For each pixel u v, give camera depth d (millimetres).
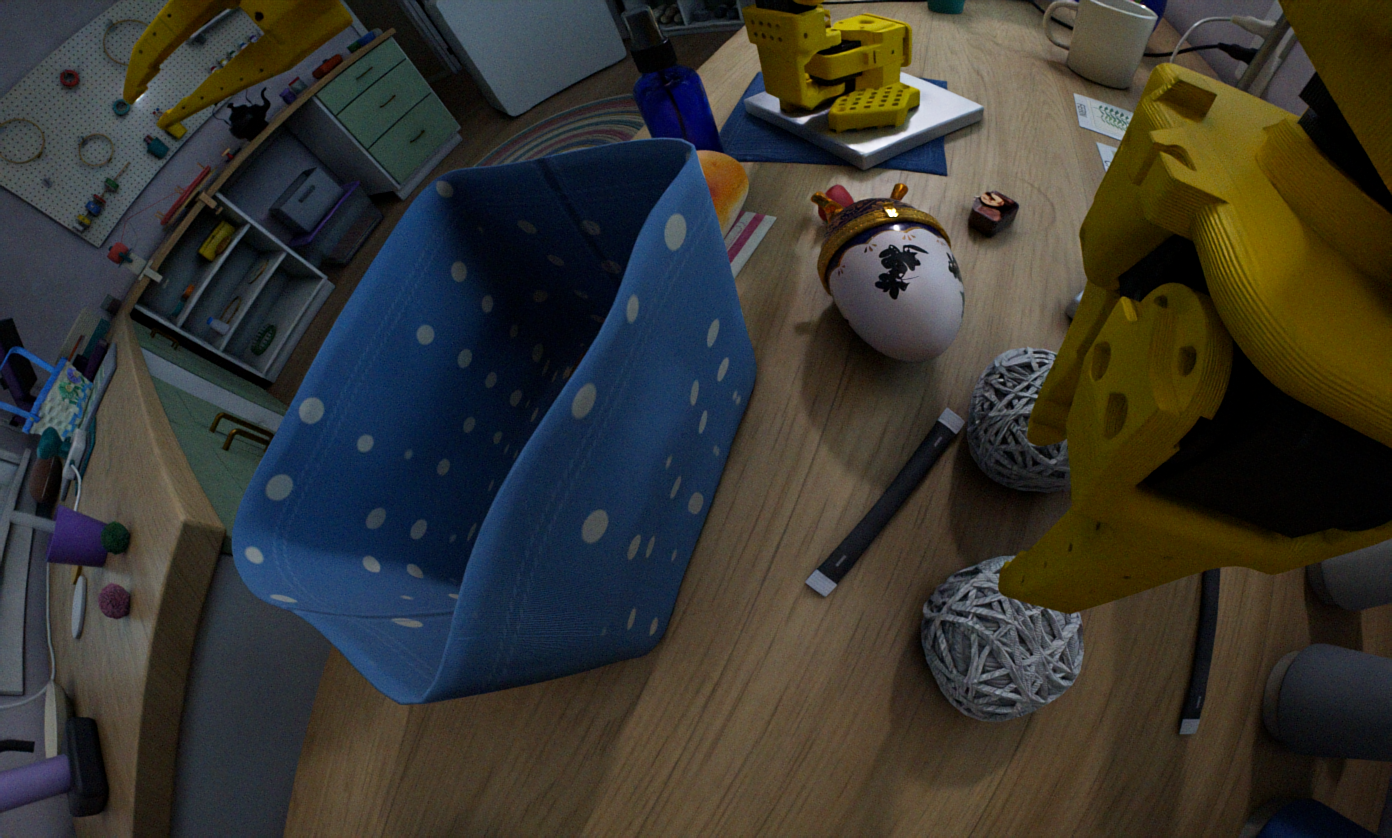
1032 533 175
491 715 205
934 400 210
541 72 1935
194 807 176
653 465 137
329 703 231
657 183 137
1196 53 261
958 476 194
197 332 1552
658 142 120
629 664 201
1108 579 54
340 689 233
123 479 259
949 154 270
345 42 1525
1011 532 178
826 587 190
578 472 107
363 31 1561
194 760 187
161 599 170
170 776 154
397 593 156
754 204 291
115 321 952
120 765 135
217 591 222
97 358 688
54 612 289
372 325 144
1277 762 80
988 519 183
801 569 198
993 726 148
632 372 115
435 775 197
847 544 191
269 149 1523
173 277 1338
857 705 169
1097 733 130
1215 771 95
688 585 209
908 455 204
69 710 176
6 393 629
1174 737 113
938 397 210
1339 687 61
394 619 122
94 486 316
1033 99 277
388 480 170
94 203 812
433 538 206
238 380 1293
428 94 1803
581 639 121
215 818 192
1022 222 234
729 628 196
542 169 137
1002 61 309
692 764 175
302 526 137
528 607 99
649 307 114
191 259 1392
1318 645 84
